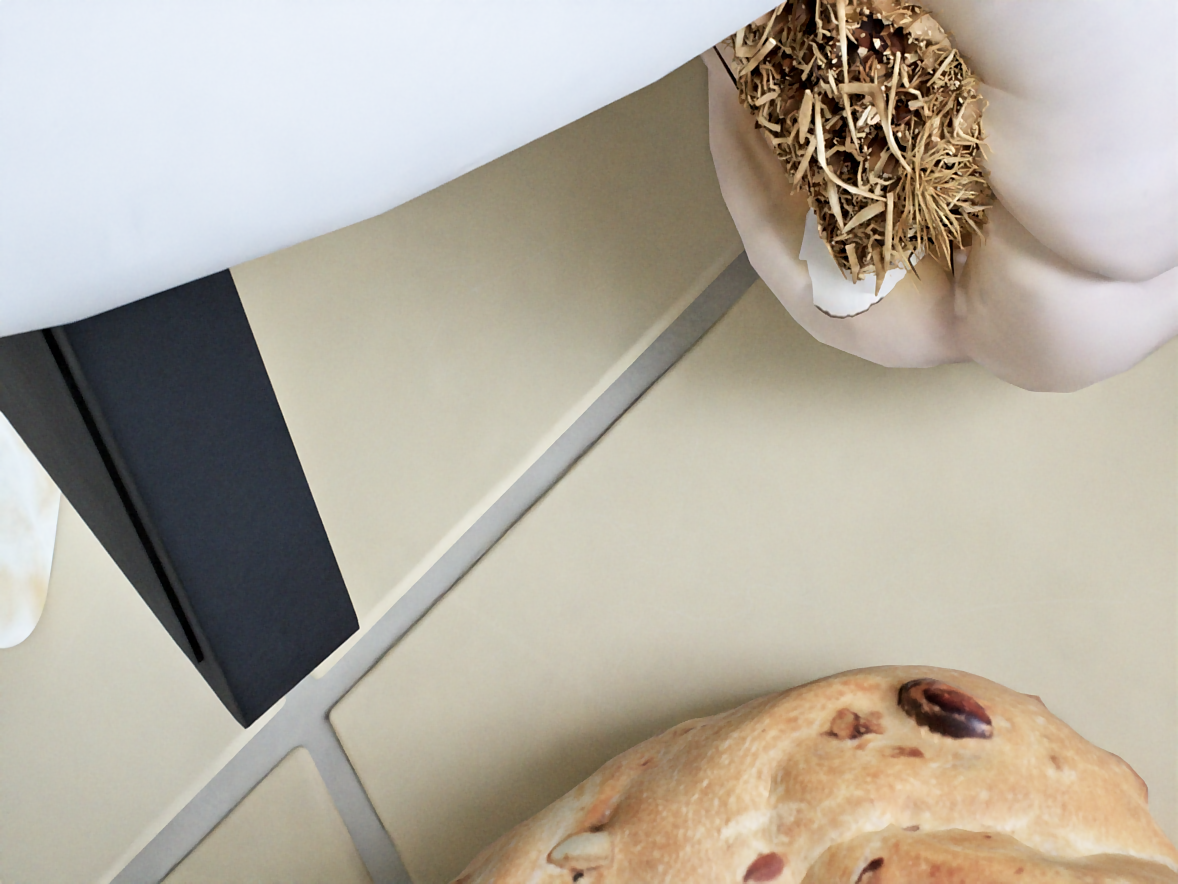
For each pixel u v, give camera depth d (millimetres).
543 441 230
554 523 227
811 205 184
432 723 227
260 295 250
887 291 188
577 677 222
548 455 230
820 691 188
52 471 69
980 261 180
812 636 212
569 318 232
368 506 237
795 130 179
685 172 230
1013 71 167
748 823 183
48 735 248
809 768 183
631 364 228
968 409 211
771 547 216
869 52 171
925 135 170
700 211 228
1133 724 197
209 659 64
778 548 216
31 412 65
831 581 213
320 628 65
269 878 232
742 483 219
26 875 245
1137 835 182
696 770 186
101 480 60
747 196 195
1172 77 165
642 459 224
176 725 241
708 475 221
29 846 246
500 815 222
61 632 251
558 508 227
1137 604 200
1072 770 182
